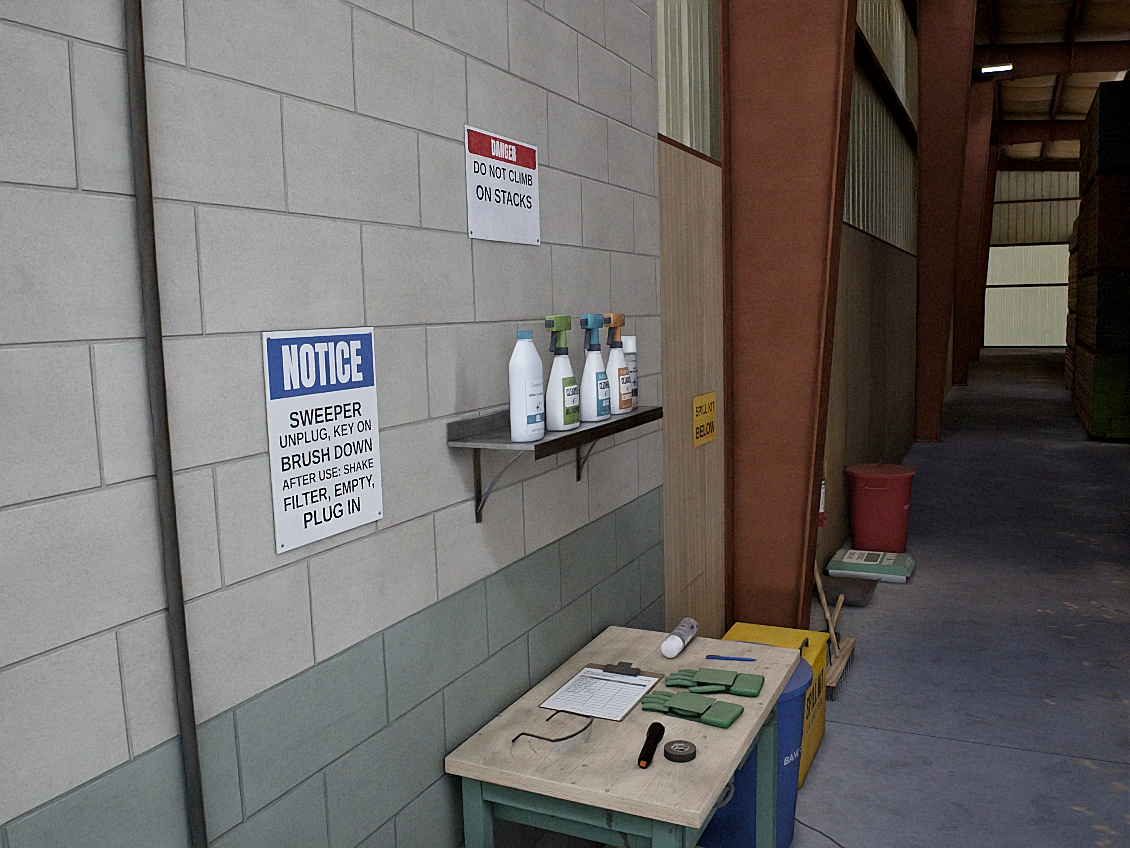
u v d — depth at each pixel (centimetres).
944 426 1377.6
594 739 214.3
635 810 187.6
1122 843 305.2
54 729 120.8
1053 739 383.2
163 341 135.8
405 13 186.8
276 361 156.5
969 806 334.6
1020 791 343.1
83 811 124.9
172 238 136.5
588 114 268.3
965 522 773.4
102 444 126.8
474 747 211.8
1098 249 1142.4
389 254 184.9
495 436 211.7
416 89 191.2
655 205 320.0
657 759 203.7
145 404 133.2
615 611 297.8
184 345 139.3
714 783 192.3
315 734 168.7
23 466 116.2
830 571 628.9
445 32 200.1
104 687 127.8
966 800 338.8
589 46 267.5
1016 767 361.4
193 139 139.3
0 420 113.2
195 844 141.3
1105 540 699.0
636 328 307.1
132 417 131.2
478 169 214.0
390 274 185.5
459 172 207.2
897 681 451.3
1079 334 1413.0
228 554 148.6
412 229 191.7
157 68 132.7
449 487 207.4
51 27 117.1
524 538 240.3
